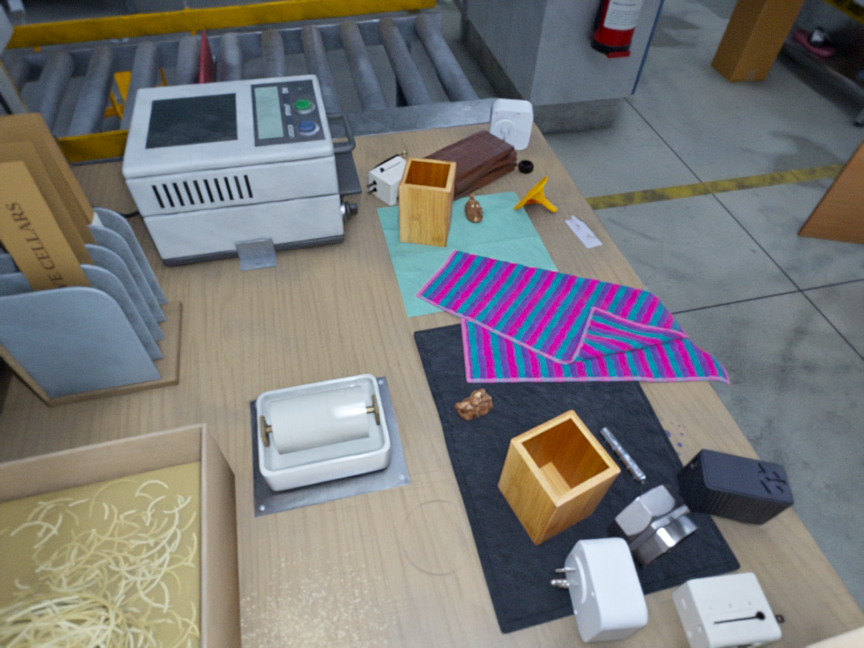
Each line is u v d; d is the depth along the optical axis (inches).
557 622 19.74
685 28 130.32
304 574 20.52
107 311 21.52
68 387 24.22
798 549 21.66
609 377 26.34
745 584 19.23
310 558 20.89
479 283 30.17
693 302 73.32
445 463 23.54
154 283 27.01
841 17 109.76
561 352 27.13
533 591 20.20
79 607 16.36
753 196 88.76
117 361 23.73
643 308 29.40
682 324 70.77
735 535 21.94
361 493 22.57
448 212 30.22
